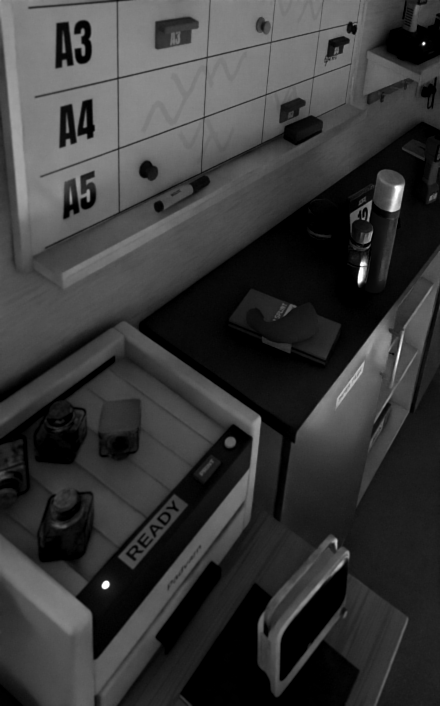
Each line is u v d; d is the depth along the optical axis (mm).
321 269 1462
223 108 1170
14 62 735
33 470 834
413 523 2034
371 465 2052
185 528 830
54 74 796
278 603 839
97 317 1038
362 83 1810
